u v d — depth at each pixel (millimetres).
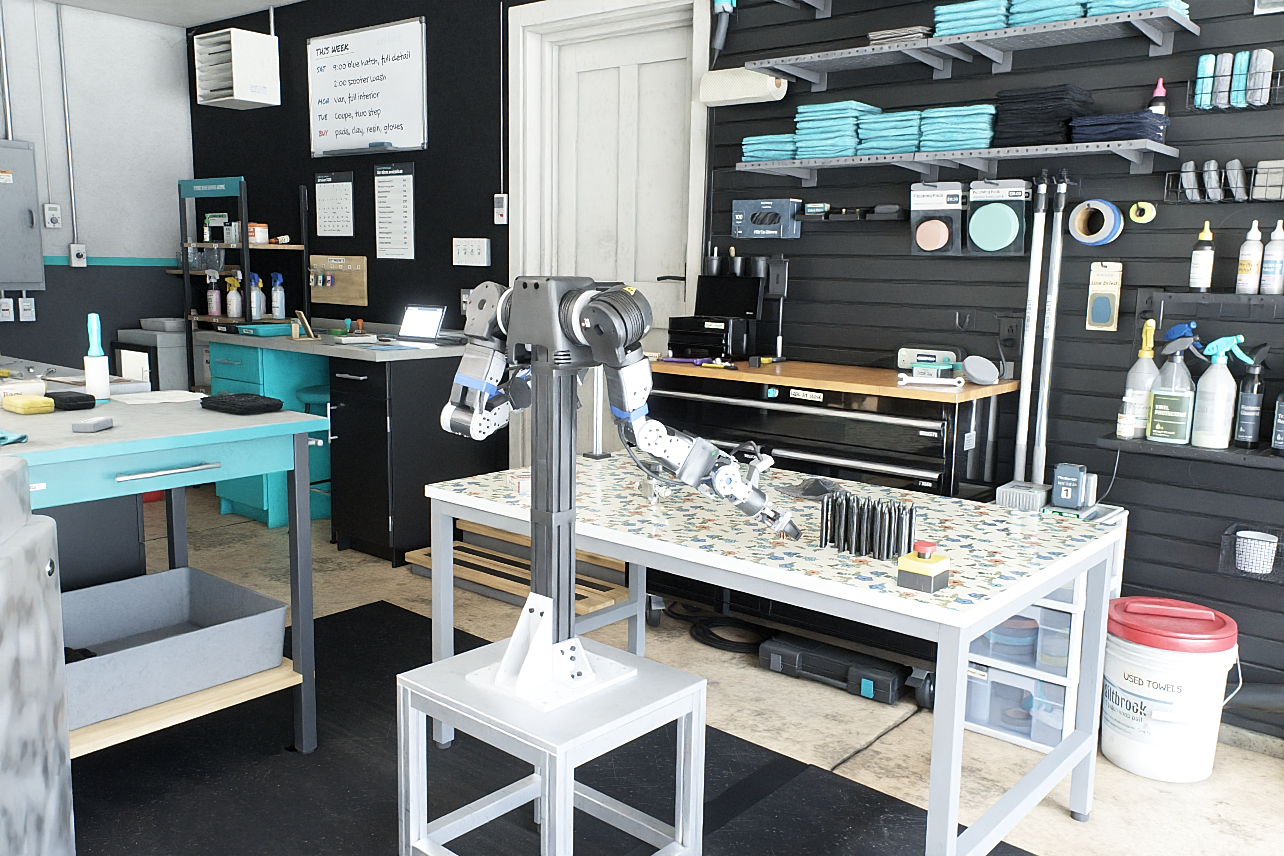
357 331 5184
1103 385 3058
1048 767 2300
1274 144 2733
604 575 4031
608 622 3251
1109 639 2793
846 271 3540
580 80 4431
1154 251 2936
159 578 3022
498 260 4636
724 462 2076
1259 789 2694
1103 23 2678
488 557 4283
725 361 3499
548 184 4529
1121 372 3023
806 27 3540
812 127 3255
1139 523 3036
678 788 2103
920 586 1904
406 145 4930
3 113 5420
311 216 5491
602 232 4443
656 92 4185
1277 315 2768
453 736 2820
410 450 4415
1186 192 2771
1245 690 2797
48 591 1533
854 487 2783
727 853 2335
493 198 4614
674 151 4160
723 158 3805
